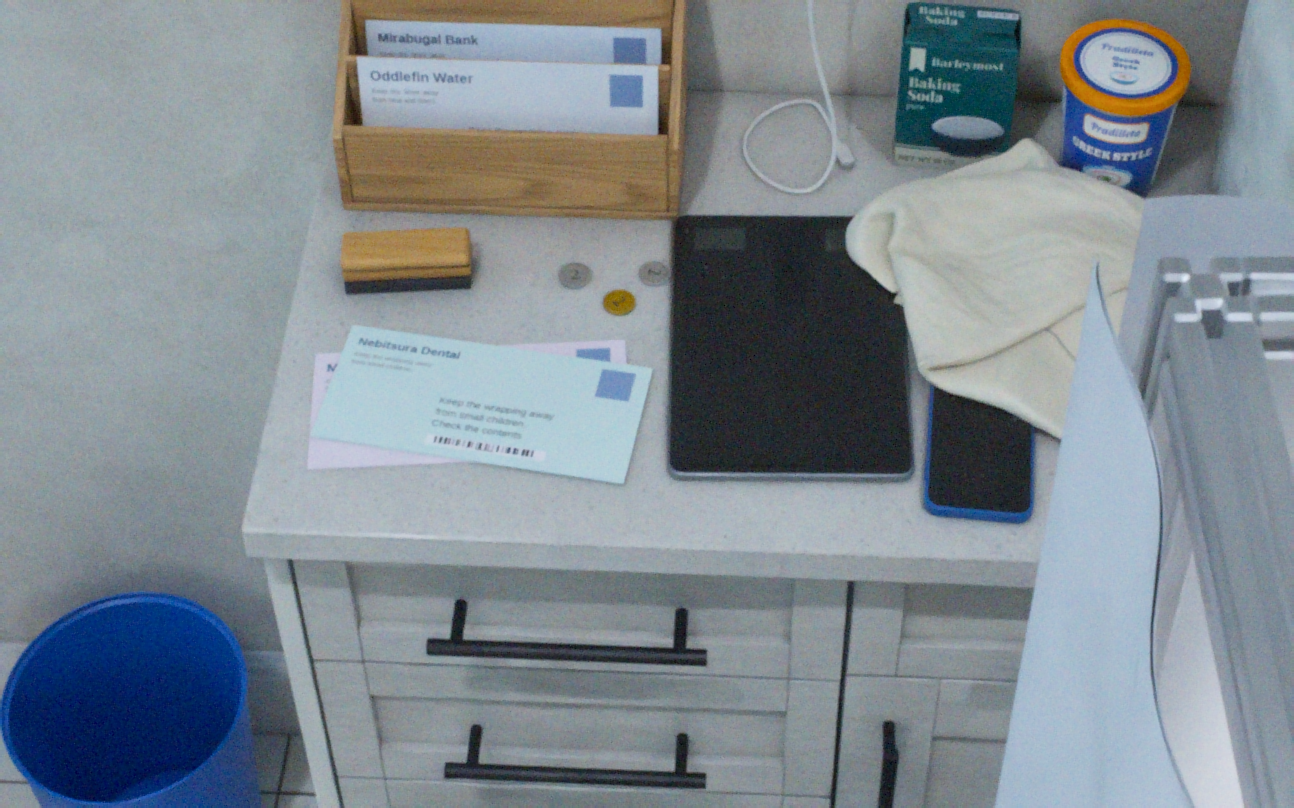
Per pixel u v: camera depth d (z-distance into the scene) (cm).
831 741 167.3
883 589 153.6
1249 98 157.1
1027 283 157.4
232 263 193.8
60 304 198.7
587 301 161.5
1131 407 49.0
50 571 227.2
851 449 150.9
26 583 228.9
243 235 191.3
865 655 159.3
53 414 209.5
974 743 168.0
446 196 166.4
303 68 177.6
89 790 234.0
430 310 160.9
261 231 190.9
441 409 154.2
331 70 177.6
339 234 166.2
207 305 197.8
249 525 148.0
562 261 164.2
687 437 151.7
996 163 168.9
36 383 206.5
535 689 164.4
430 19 164.9
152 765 239.4
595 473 150.4
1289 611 44.9
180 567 225.6
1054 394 152.8
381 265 160.0
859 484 150.0
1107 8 169.3
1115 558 51.5
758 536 147.2
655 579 155.4
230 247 192.4
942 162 170.0
